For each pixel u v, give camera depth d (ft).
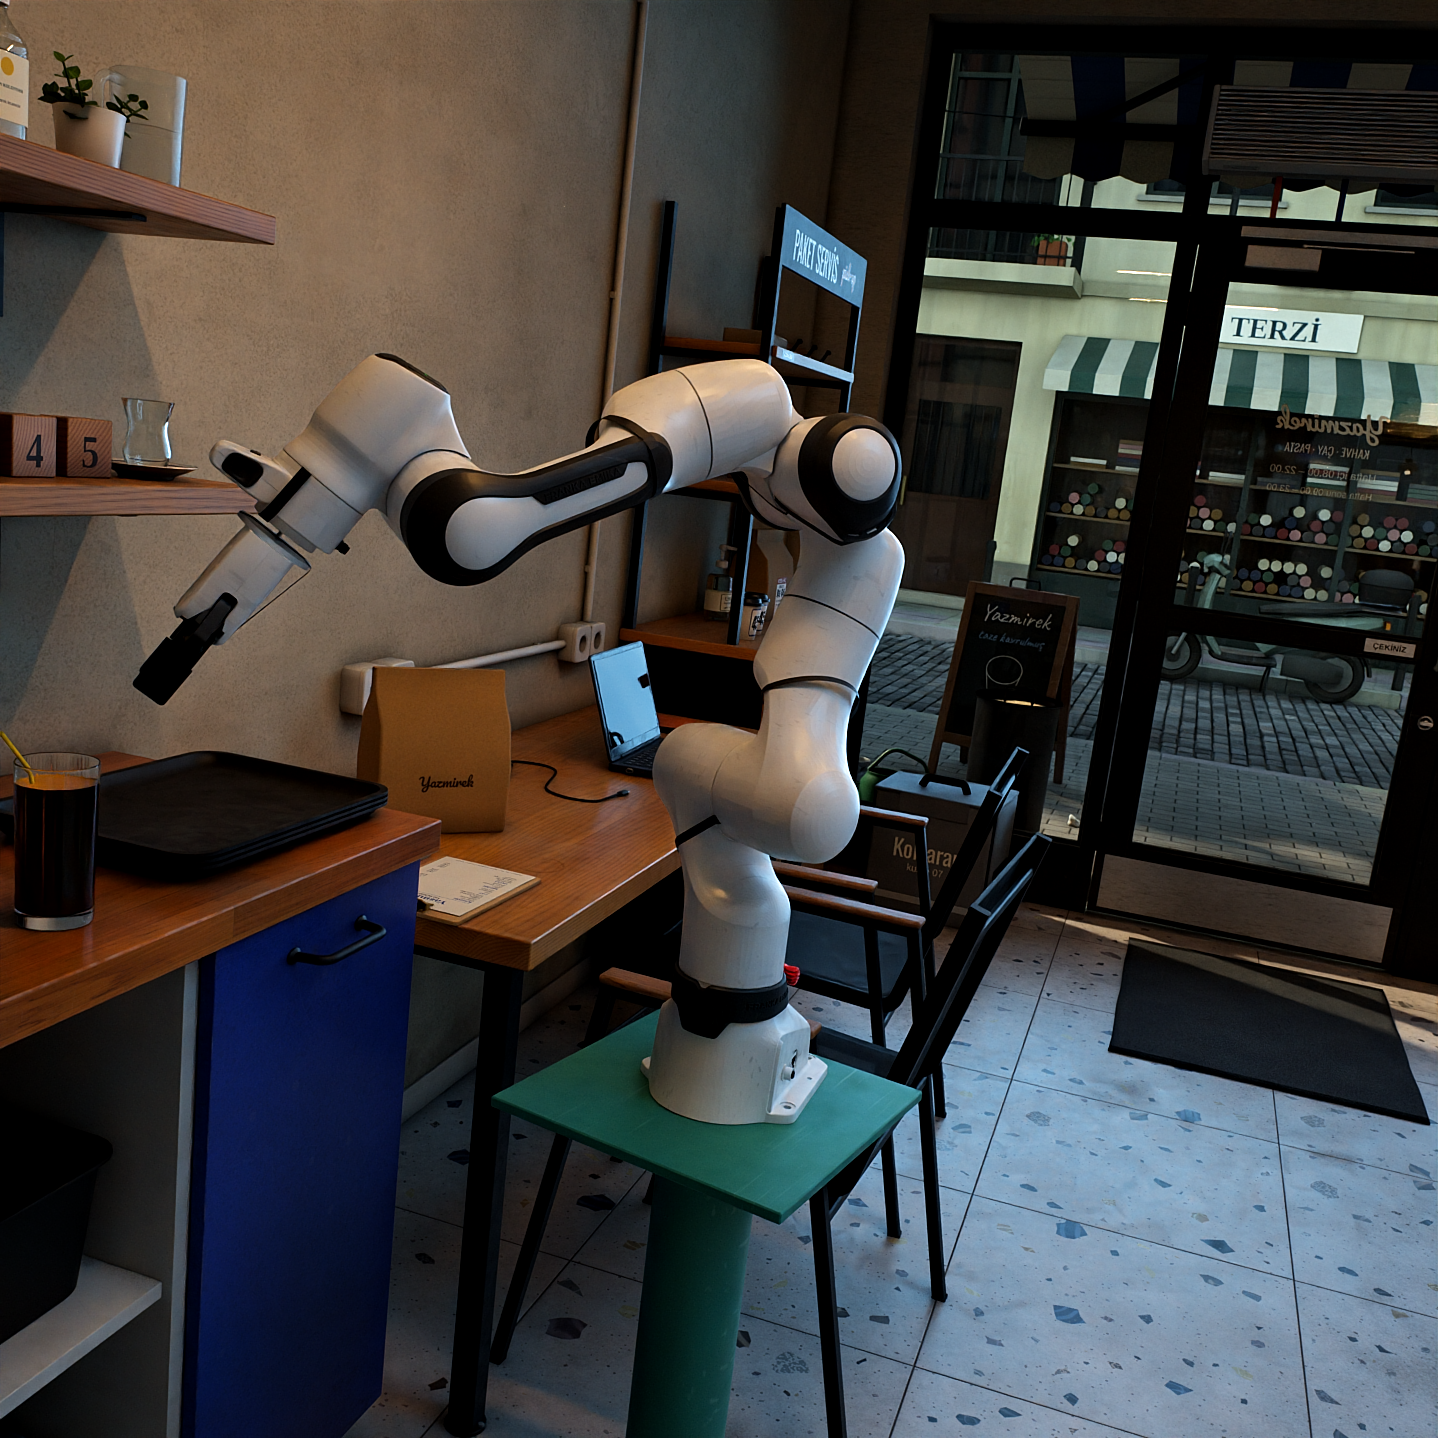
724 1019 4.718
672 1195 4.903
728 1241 4.923
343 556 7.603
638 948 11.877
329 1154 5.449
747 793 4.520
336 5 6.775
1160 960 14.255
